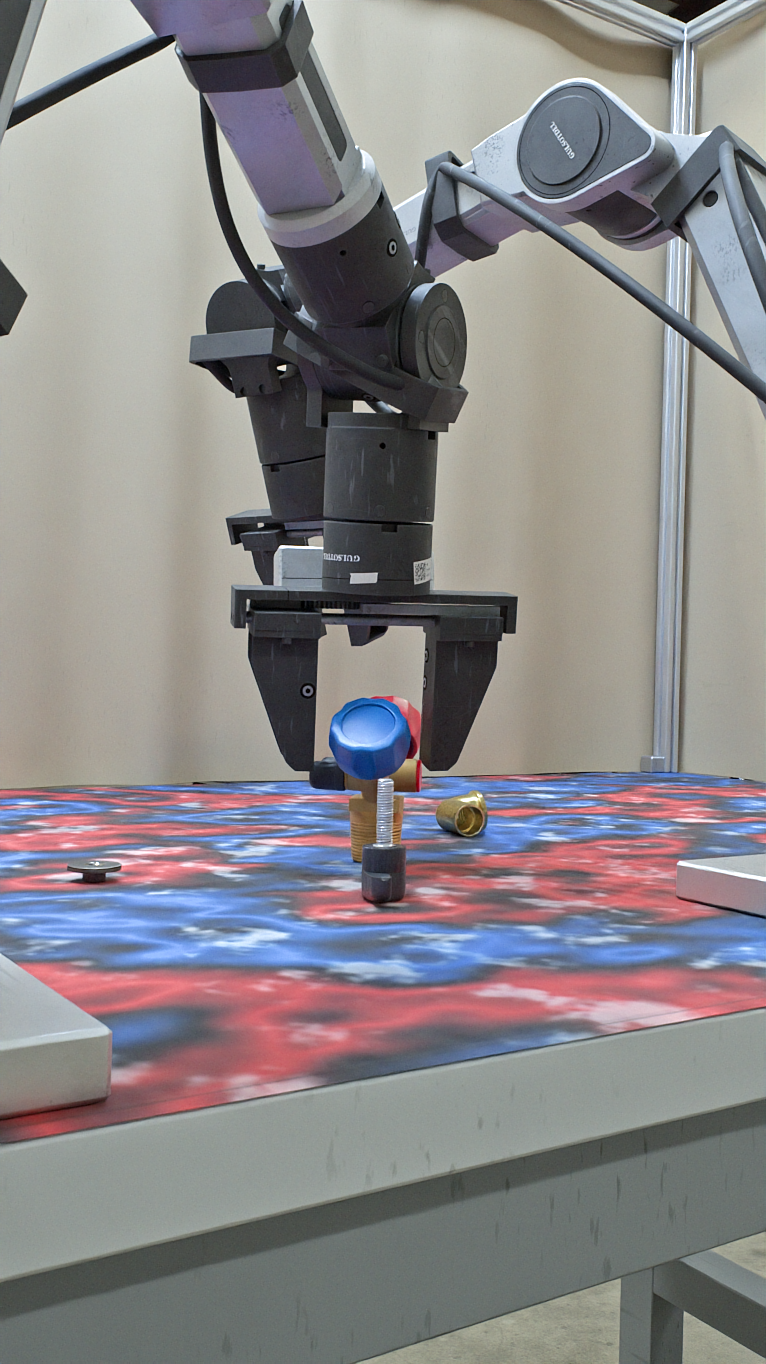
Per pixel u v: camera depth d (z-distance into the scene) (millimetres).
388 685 1248
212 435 1143
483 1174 357
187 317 1117
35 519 1046
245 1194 305
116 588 1092
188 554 1125
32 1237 277
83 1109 295
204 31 501
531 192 657
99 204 1080
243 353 800
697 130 1429
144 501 1096
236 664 1159
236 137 541
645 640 1414
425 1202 346
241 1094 308
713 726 1393
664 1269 1332
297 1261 325
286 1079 320
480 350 1292
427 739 683
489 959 461
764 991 424
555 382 1352
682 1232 401
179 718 1122
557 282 1351
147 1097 304
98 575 1087
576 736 1381
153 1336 303
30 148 1037
